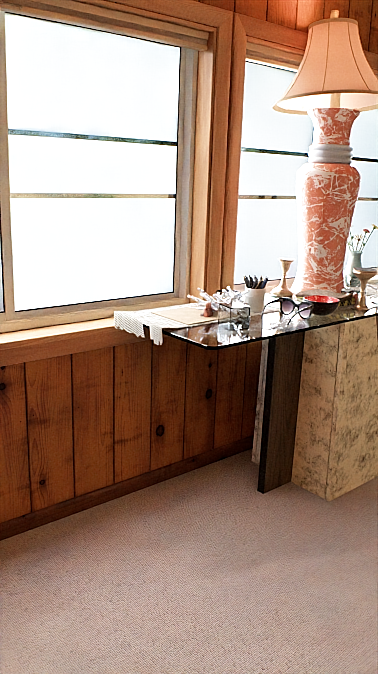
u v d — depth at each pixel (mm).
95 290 2259
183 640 1638
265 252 2823
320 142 2436
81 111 2053
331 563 1999
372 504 2379
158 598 1803
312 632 1683
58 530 2130
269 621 1722
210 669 1541
